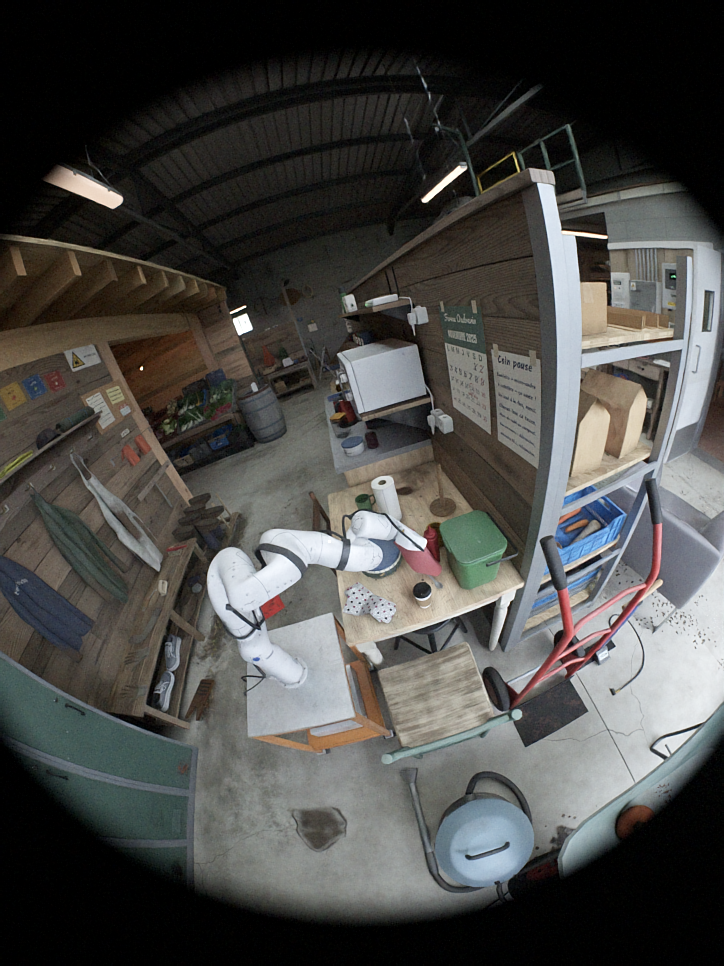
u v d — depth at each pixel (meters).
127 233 3.624
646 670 0.893
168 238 4.600
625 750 0.654
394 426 1.920
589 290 0.476
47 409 1.254
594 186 3.403
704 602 0.943
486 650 1.381
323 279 8.366
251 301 8.349
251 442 4.970
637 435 0.750
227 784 0.987
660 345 0.478
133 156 1.788
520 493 0.825
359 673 1.288
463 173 4.895
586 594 1.321
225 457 5.023
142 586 1.840
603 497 1.071
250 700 0.817
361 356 1.270
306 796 0.926
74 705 0.643
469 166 2.863
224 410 4.551
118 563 1.562
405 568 1.143
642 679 0.871
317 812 0.849
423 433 1.729
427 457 1.719
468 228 0.532
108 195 0.686
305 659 0.924
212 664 1.697
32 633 0.812
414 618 0.949
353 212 6.531
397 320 1.450
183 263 6.045
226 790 0.956
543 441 0.624
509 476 0.867
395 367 1.258
